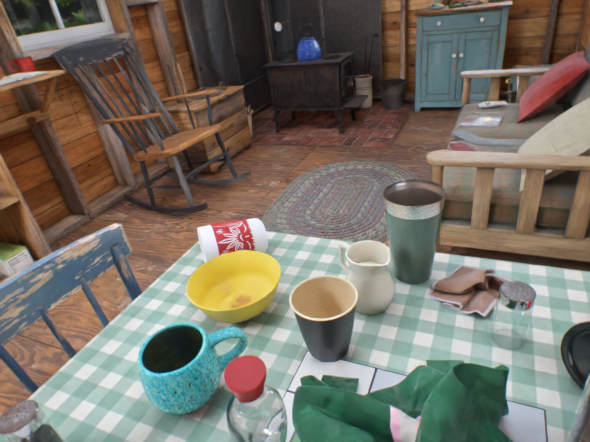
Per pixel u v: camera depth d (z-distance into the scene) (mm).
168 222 2600
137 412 528
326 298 585
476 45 3467
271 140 3726
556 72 2085
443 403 372
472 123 2260
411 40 4139
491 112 2380
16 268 2050
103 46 2639
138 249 2357
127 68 3067
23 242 2143
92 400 553
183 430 498
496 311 603
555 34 3657
